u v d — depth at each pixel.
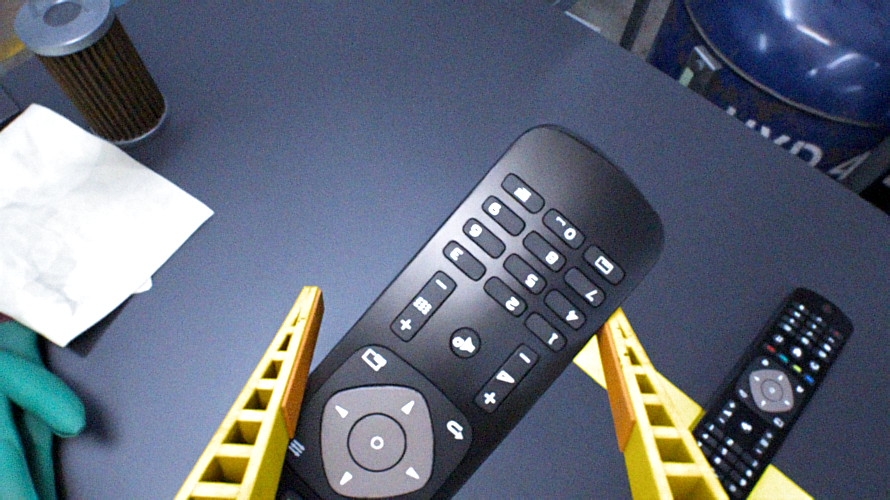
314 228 0.469
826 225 0.475
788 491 0.378
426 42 0.568
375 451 0.147
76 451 0.385
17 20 0.410
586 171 0.151
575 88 0.542
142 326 0.428
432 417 0.150
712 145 0.513
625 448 0.133
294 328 0.149
